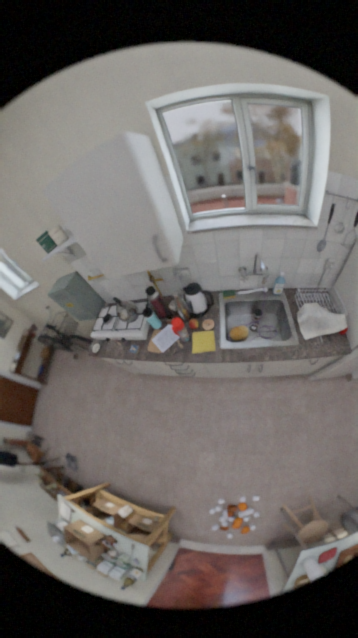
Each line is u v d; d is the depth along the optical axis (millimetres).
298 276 990
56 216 679
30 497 573
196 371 1401
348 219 501
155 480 1225
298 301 1016
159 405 1716
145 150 350
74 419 1814
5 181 320
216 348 1003
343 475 685
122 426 1653
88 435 1647
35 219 654
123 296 1438
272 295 1099
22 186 413
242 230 778
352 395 1121
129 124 298
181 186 700
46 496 756
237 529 712
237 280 1136
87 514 574
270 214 756
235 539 628
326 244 701
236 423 1417
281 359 852
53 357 2628
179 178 655
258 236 792
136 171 346
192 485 1137
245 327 1133
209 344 1018
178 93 184
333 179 361
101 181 362
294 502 737
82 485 1218
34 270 1105
